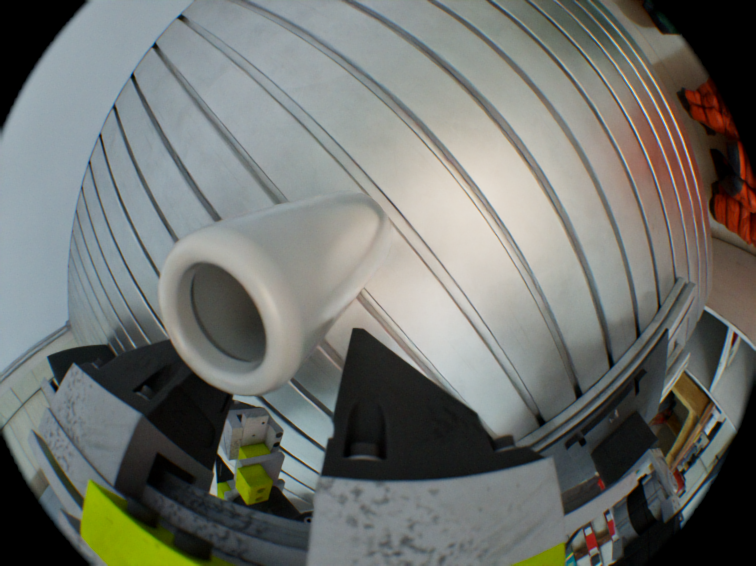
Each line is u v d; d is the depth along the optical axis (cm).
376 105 16.1
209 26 13.3
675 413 54.6
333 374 22.8
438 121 15.9
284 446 27.5
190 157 18.4
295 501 33.5
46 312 21.7
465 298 20.7
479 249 18.3
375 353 7.7
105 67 8.6
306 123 18.0
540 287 18.5
